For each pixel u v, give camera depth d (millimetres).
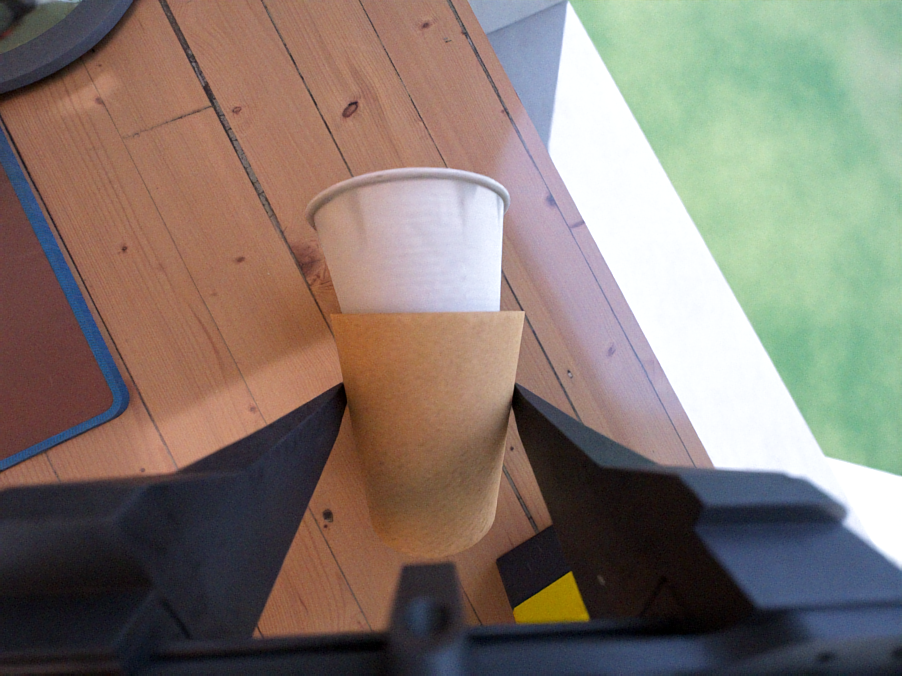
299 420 88
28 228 152
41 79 161
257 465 69
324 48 176
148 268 160
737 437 1039
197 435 157
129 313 158
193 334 160
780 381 1067
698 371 1041
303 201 170
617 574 67
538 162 184
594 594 75
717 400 1040
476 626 50
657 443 180
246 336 162
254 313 163
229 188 166
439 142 179
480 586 165
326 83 175
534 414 103
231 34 172
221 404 159
